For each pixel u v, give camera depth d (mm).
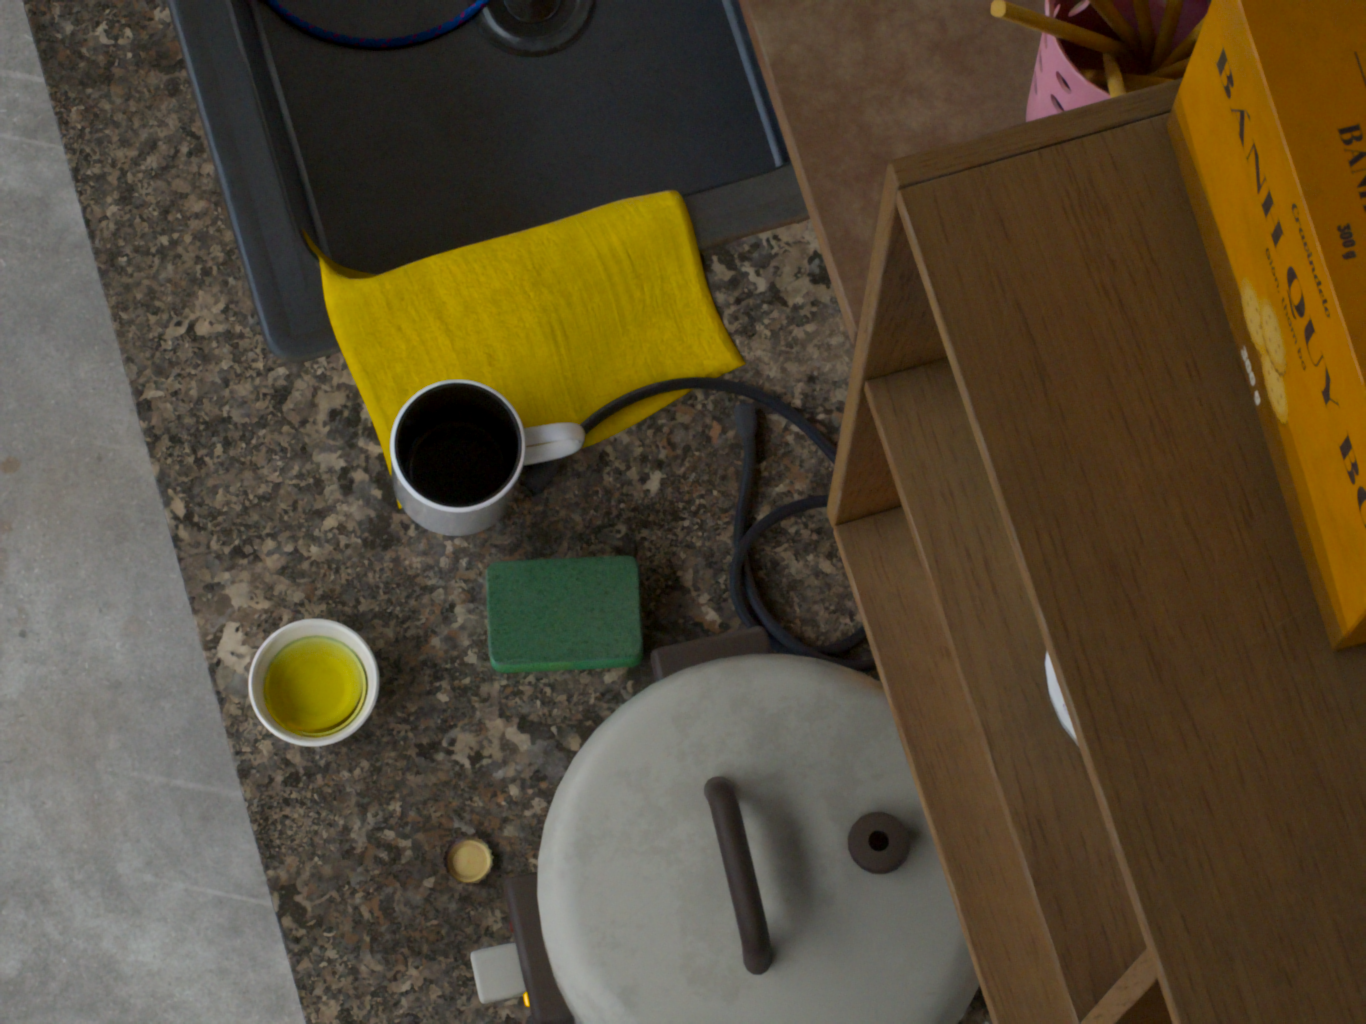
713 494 2339
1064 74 1632
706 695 2088
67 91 2406
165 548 3193
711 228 2382
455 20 2596
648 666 2310
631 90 2592
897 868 2055
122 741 3148
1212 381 1357
